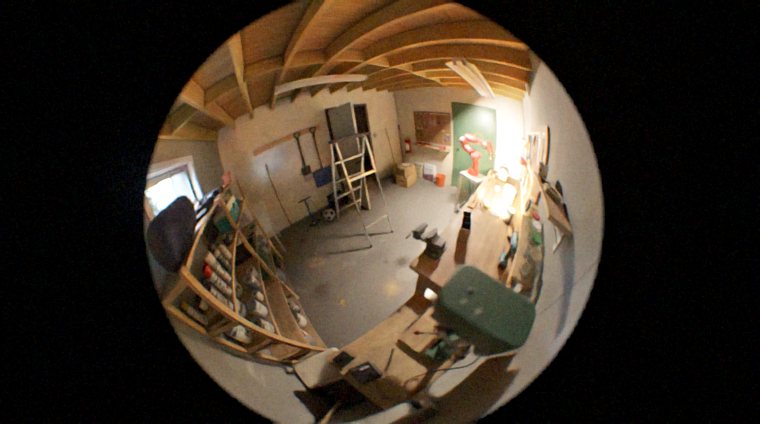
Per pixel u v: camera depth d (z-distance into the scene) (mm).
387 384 346
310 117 2230
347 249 2242
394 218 2678
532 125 564
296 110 1976
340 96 2338
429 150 3358
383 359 495
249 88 641
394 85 2290
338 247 2295
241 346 326
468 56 403
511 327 117
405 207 2896
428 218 2552
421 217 2599
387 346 563
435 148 2950
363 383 341
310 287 1746
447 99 2155
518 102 880
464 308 204
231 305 324
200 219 412
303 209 3000
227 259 554
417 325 482
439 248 842
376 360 493
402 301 1491
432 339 389
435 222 2445
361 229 2563
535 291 200
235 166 1654
